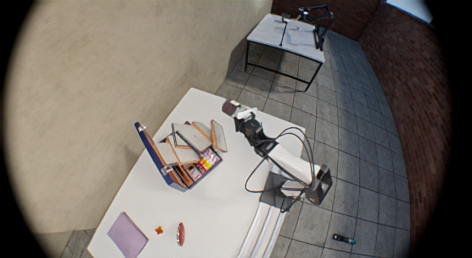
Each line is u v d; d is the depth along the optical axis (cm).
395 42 204.0
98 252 46.2
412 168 123.0
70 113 44.1
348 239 85.2
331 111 204.1
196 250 55.2
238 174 79.4
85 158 56.7
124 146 85.7
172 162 59.1
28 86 23.7
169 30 86.1
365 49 347.0
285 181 58.4
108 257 45.9
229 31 178.4
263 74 251.1
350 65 293.1
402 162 142.4
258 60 277.5
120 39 56.4
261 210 65.1
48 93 32.2
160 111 114.4
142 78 82.9
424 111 121.8
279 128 96.3
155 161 51.3
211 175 79.1
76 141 49.9
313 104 212.0
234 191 73.9
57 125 38.8
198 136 78.3
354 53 341.0
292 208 130.5
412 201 101.5
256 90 227.4
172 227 61.5
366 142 169.5
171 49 97.3
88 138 56.8
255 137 50.3
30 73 23.3
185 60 119.9
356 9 322.0
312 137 178.9
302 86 235.4
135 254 48.1
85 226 57.5
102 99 59.8
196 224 63.3
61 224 40.6
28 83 23.5
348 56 322.6
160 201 69.3
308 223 119.0
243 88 229.8
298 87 233.5
